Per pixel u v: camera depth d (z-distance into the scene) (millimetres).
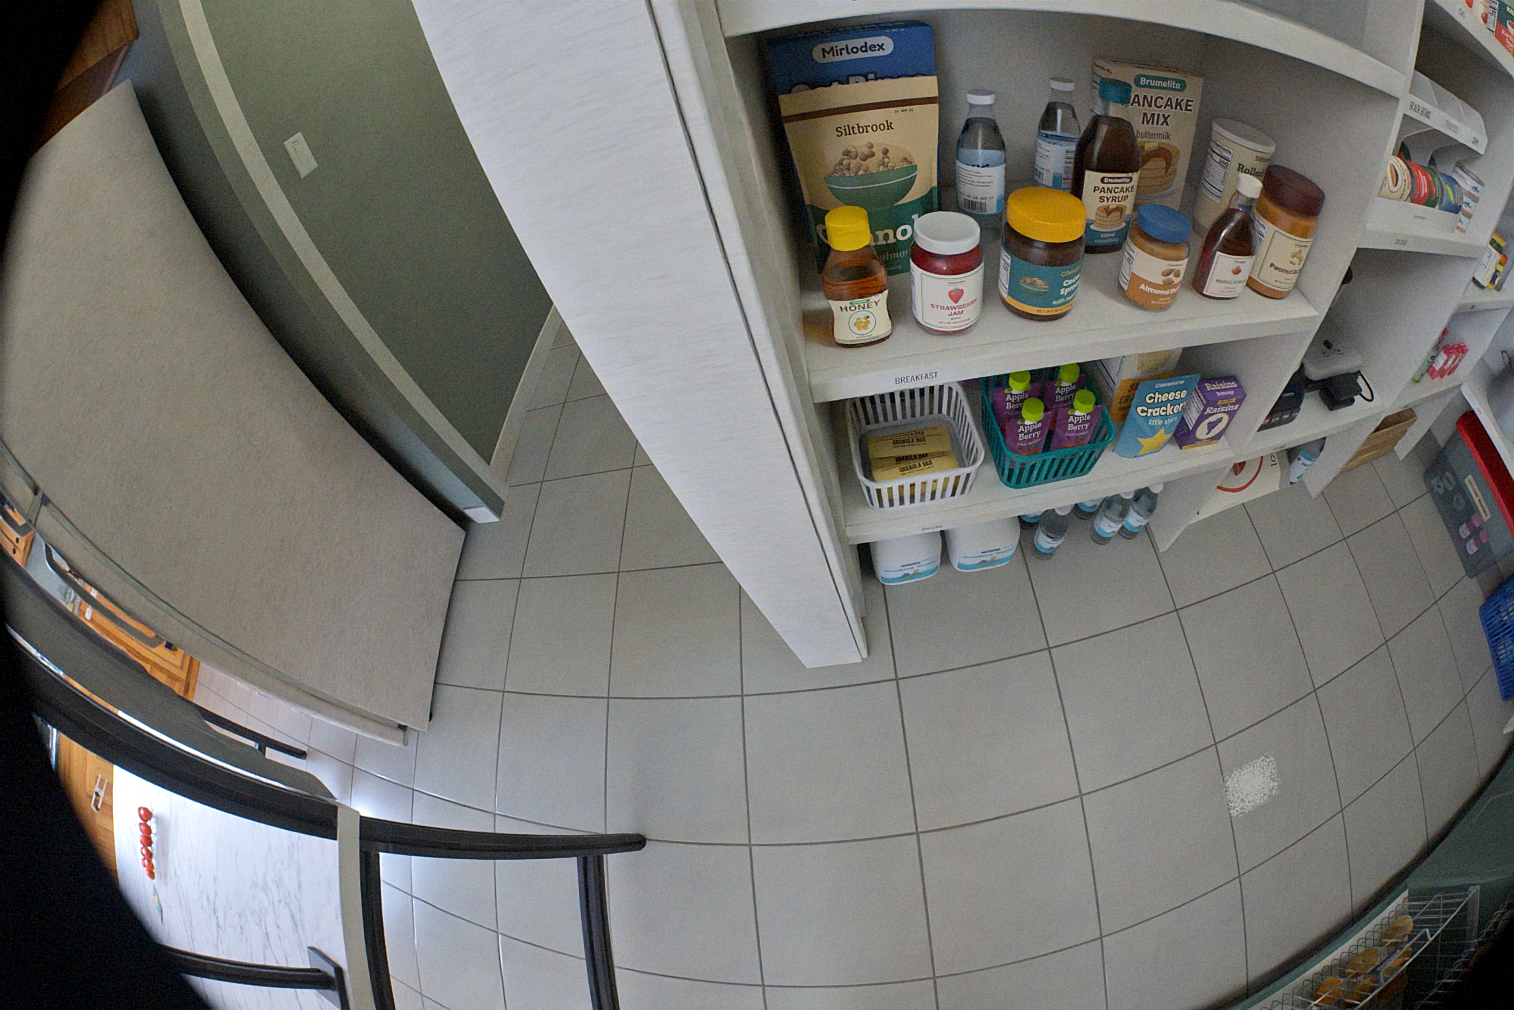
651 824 853
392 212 1040
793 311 495
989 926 641
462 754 954
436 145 1203
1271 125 472
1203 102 602
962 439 877
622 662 1103
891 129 504
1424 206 345
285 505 706
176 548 386
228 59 345
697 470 464
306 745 917
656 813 869
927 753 899
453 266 1340
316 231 765
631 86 213
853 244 457
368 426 1046
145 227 286
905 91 475
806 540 583
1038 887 674
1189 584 996
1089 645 972
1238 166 498
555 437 1604
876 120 498
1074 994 491
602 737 987
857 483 855
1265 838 576
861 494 841
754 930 692
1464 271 416
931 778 864
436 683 1087
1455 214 336
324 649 724
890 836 801
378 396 974
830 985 599
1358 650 742
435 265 1250
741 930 693
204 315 489
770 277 432
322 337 806
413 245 1143
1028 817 774
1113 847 688
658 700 1037
